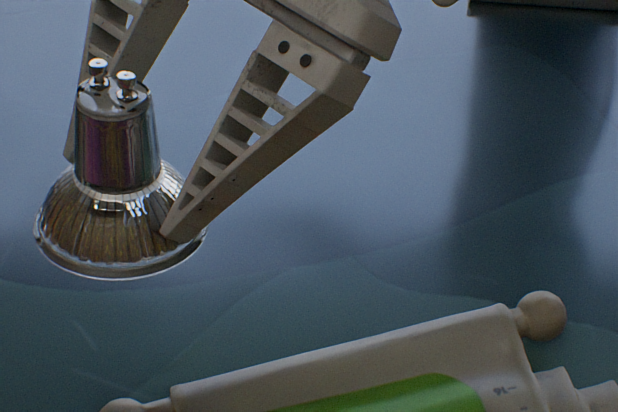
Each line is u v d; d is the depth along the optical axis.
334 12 0.478
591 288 0.768
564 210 0.808
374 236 0.795
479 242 0.791
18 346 0.742
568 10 0.933
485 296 0.764
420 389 0.704
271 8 0.506
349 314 0.756
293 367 0.701
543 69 0.892
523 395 0.695
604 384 0.706
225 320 0.754
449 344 0.713
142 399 0.719
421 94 0.877
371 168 0.832
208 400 0.689
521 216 0.805
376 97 0.875
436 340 0.712
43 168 0.834
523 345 0.741
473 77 0.887
